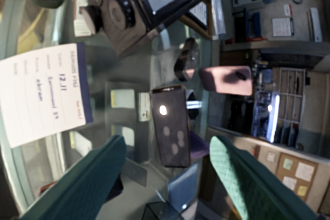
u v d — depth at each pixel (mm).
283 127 2140
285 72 2139
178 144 248
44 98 111
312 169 563
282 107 2276
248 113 3082
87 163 58
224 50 2282
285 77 2153
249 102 2660
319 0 918
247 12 2738
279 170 852
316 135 1505
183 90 211
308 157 615
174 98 220
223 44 2411
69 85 134
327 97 1231
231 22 2783
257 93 2473
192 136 251
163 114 235
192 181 386
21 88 86
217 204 1462
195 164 376
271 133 2532
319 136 1432
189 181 378
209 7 329
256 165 54
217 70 283
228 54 2213
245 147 1181
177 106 223
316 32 1191
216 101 2479
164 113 234
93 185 54
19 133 87
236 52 2069
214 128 1507
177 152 254
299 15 1538
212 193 1523
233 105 3152
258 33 2528
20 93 86
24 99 91
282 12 1910
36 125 106
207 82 339
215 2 732
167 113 232
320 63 1082
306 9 1325
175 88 214
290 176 749
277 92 2363
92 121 162
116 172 86
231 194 66
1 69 59
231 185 68
